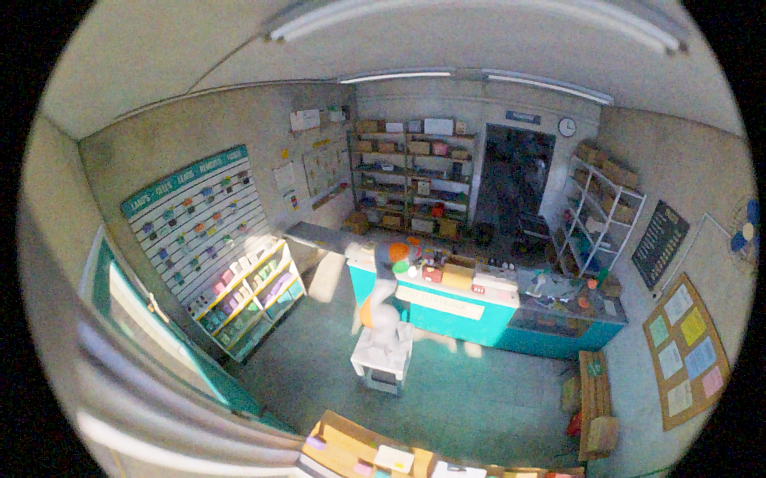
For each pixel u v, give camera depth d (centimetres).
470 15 58.0
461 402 163.4
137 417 14.3
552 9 28.5
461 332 210.2
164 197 118.2
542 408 136.4
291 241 286.6
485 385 174.5
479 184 343.3
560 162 261.1
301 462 75.8
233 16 37.4
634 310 107.3
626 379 82.5
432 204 403.1
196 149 138.7
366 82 322.5
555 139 247.6
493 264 203.8
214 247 175.3
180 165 128.0
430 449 126.9
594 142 216.1
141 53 24.7
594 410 88.4
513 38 73.6
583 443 68.9
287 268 272.4
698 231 43.8
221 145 162.2
